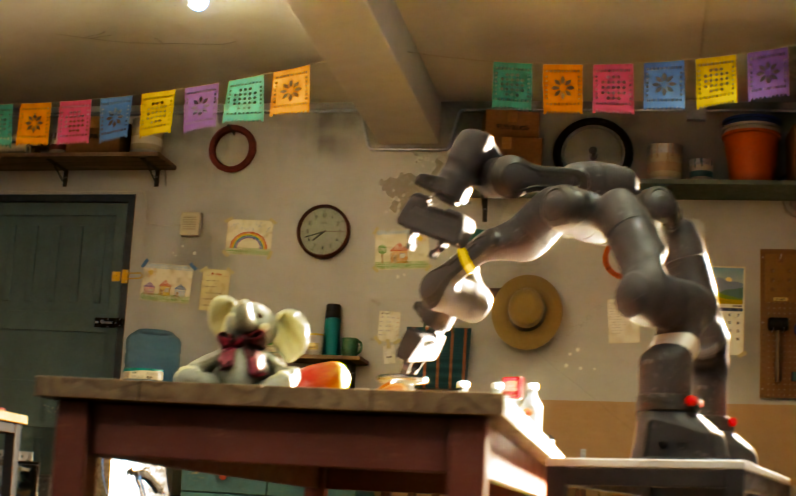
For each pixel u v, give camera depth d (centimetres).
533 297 612.6
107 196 679.1
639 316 262.9
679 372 263.1
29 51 609.5
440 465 210.5
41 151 691.7
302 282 650.4
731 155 601.4
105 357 661.9
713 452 254.7
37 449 659.3
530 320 609.9
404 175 651.8
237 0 538.2
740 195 610.0
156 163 663.8
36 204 686.5
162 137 664.1
